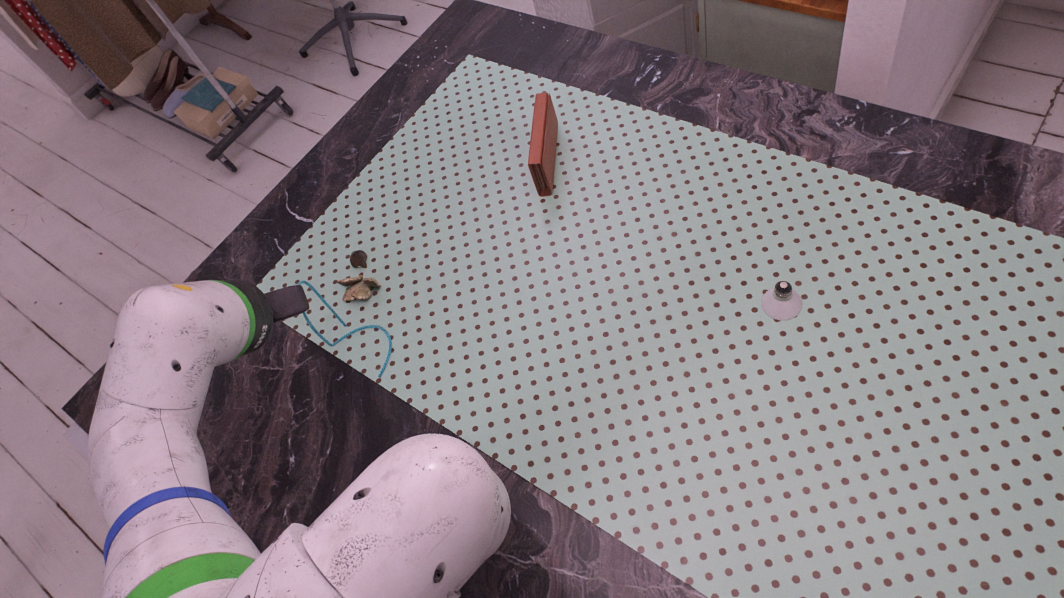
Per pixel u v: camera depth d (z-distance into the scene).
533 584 1.009
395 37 3.186
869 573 0.918
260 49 3.383
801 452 1.017
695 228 1.262
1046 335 1.025
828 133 1.308
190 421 0.776
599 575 0.995
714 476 1.028
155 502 0.600
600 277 1.253
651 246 1.263
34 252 2.976
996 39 2.397
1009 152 1.200
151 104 3.083
